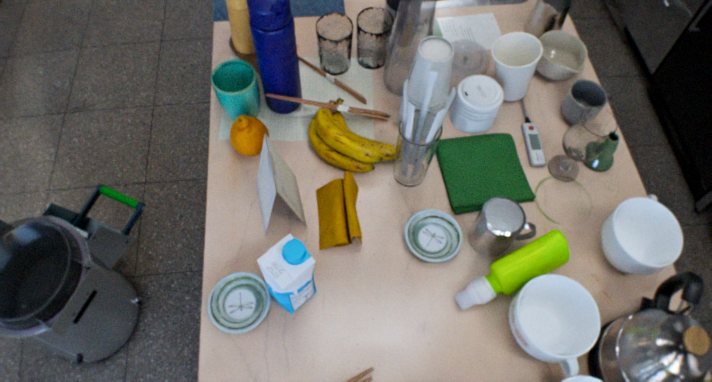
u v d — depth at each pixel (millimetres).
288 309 744
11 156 2044
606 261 811
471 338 747
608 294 784
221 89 901
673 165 2081
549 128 939
